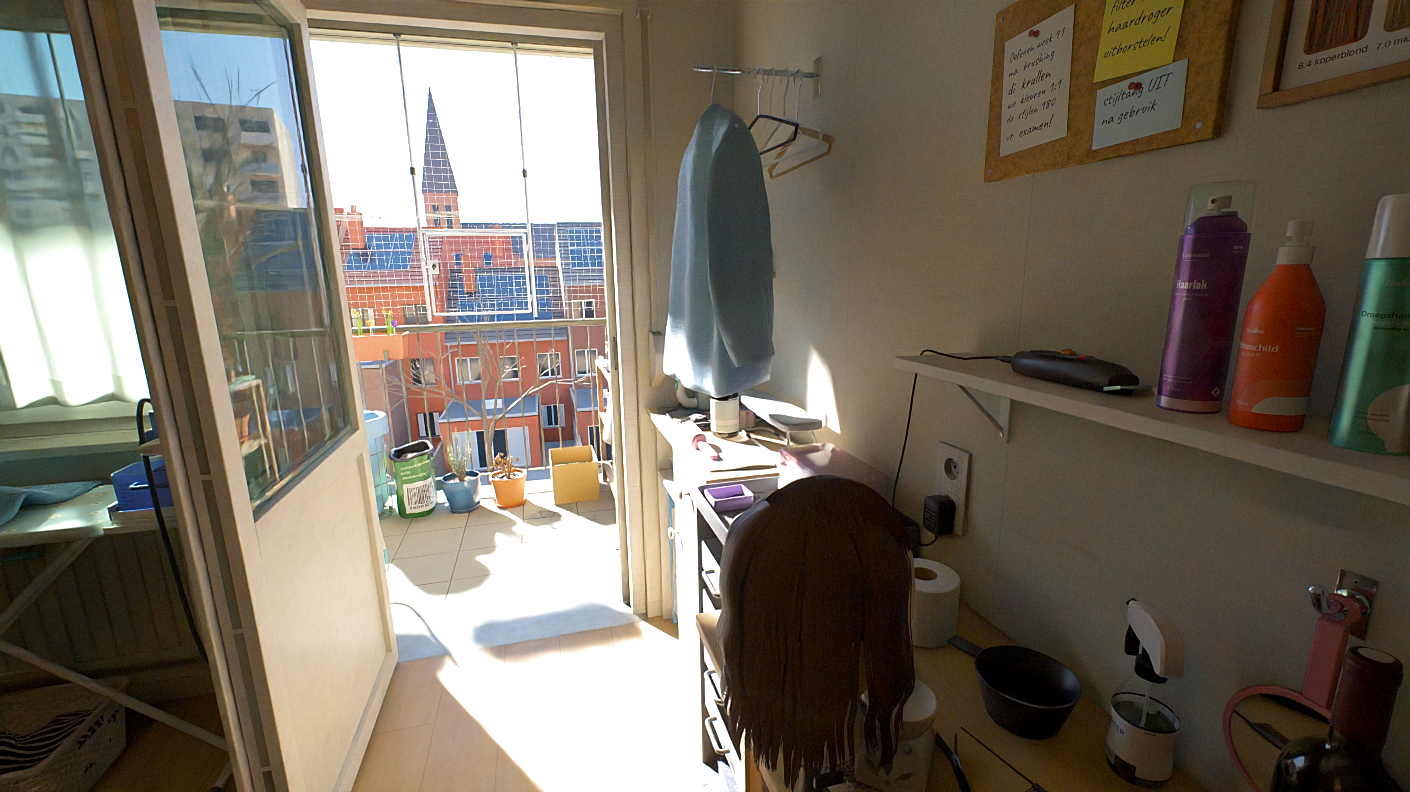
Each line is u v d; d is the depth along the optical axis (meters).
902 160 1.165
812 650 0.521
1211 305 0.560
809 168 1.552
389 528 3.255
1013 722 0.754
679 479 1.768
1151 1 0.674
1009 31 0.873
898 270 1.205
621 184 2.051
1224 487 0.651
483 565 2.825
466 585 2.646
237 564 1.123
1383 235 0.440
